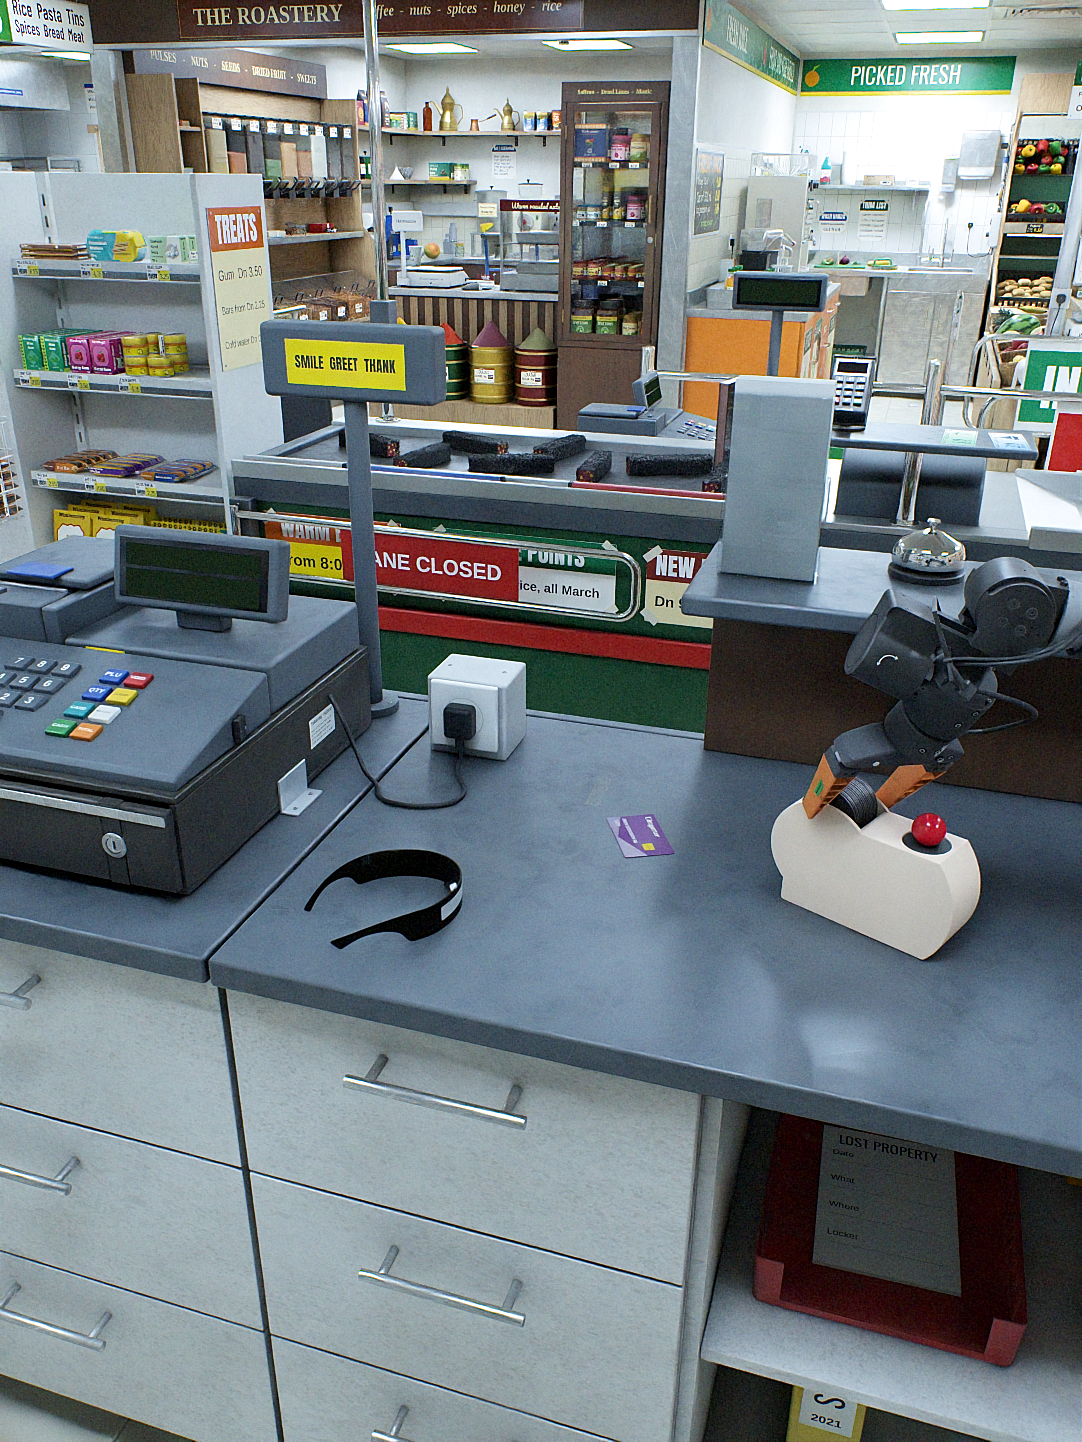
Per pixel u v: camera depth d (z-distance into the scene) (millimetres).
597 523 2588
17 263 2950
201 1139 1195
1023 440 2268
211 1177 1216
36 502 3162
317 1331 1268
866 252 9166
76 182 2983
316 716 1353
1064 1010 1005
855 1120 912
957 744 1041
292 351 1367
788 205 7013
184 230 2947
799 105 8922
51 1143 1276
